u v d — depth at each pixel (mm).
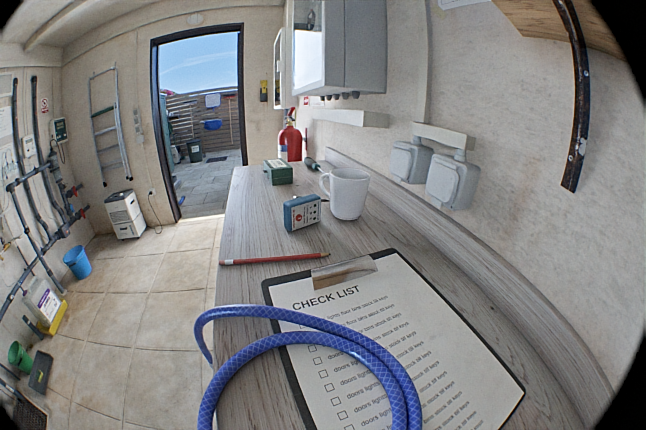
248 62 1538
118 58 1043
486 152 222
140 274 1364
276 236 370
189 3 1014
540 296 133
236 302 239
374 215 441
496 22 109
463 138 235
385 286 258
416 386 135
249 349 171
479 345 155
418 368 152
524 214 173
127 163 1581
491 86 176
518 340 141
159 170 1784
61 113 966
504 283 192
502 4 57
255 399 136
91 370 537
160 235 1887
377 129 498
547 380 68
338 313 224
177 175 3806
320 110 677
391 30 327
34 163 703
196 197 2753
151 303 1136
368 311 224
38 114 602
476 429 71
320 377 156
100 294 1075
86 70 912
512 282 179
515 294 171
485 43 149
